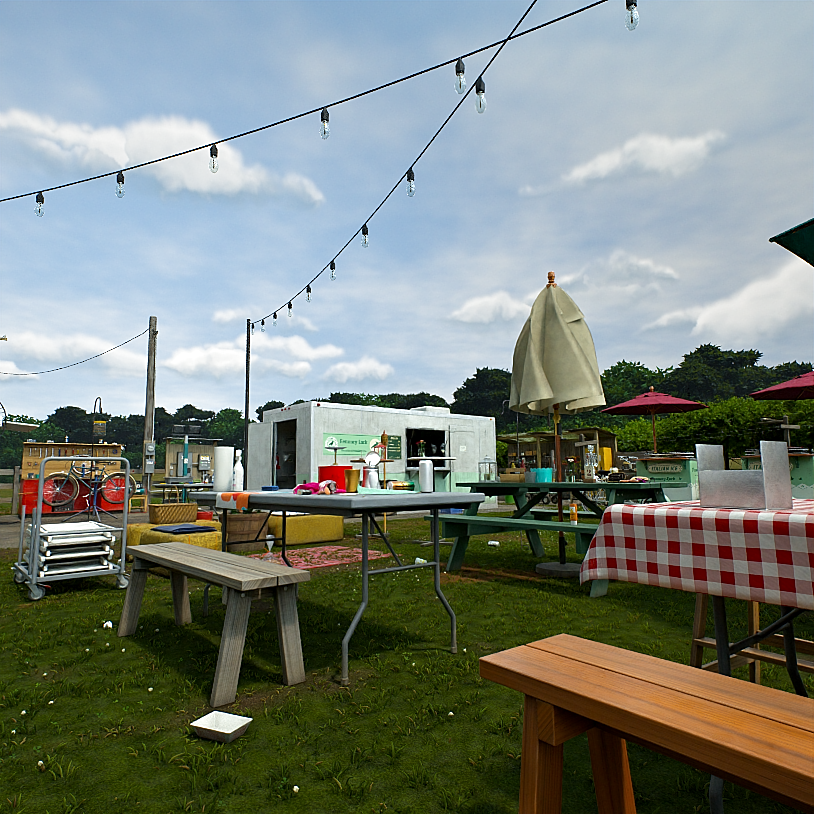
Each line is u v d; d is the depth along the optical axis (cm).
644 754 168.5
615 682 101.4
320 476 303.5
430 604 357.9
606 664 110.9
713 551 114.3
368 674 232.6
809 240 335.1
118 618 338.9
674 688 99.0
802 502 156.7
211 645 280.0
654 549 123.4
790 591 104.1
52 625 326.7
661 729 85.8
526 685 105.5
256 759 167.0
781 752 77.0
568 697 98.4
